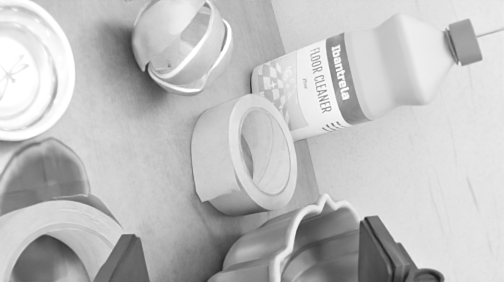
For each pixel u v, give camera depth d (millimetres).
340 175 541
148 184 311
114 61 309
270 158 420
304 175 521
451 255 457
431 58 348
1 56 219
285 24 571
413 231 487
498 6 397
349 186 535
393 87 366
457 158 449
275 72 442
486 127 425
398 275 118
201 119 371
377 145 508
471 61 338
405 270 117
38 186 234
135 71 326
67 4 280
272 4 580
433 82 350
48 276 223
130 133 308
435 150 465
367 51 381
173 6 275
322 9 536
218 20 299
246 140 431
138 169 306
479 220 435
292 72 428
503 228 415
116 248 144
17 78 228
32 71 238
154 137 328
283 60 441
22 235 176
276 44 544
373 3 494
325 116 407
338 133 538
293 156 415
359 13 506
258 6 529
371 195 517
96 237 212
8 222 172
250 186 343
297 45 563
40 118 230
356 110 389
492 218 424
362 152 521
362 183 524
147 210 304
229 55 314
